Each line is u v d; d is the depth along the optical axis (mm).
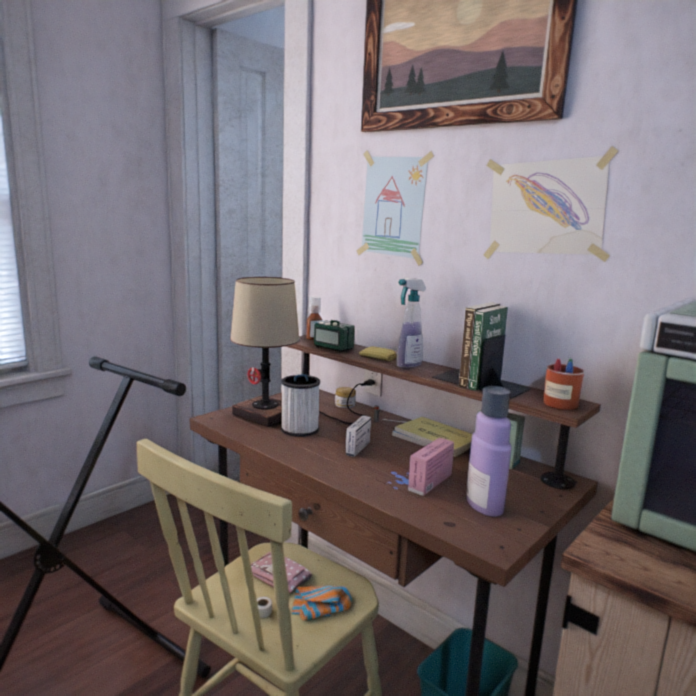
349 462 1385
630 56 1178
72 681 1610
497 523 1138
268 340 1518
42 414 2168
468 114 1419
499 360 1420
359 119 1675
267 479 1430
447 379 1441
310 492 1324
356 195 1727
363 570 1941
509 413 1408
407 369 1526
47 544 1407
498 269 1450
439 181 1526
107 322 2293
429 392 1656
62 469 2266
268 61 2461
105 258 2238
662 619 841
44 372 2110
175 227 2395
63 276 2131
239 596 1327
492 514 1159
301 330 1958
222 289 2501
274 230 2662
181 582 1269
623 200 1229
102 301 2261
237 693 1591
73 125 2060
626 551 920
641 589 834
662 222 1185
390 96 1579
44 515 2239
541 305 1388
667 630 841
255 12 2070
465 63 1415
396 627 1866
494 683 1466
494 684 1466
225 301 2526
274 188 2616
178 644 1759
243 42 2351
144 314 2408
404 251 1637
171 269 2457
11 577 2038
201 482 1038
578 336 1339
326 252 1848
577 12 1233
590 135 1254
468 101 1425
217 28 2250
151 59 2229
